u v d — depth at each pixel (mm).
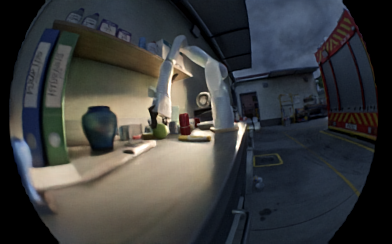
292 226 334
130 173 139
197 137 362
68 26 150
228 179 115
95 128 260
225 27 2054
